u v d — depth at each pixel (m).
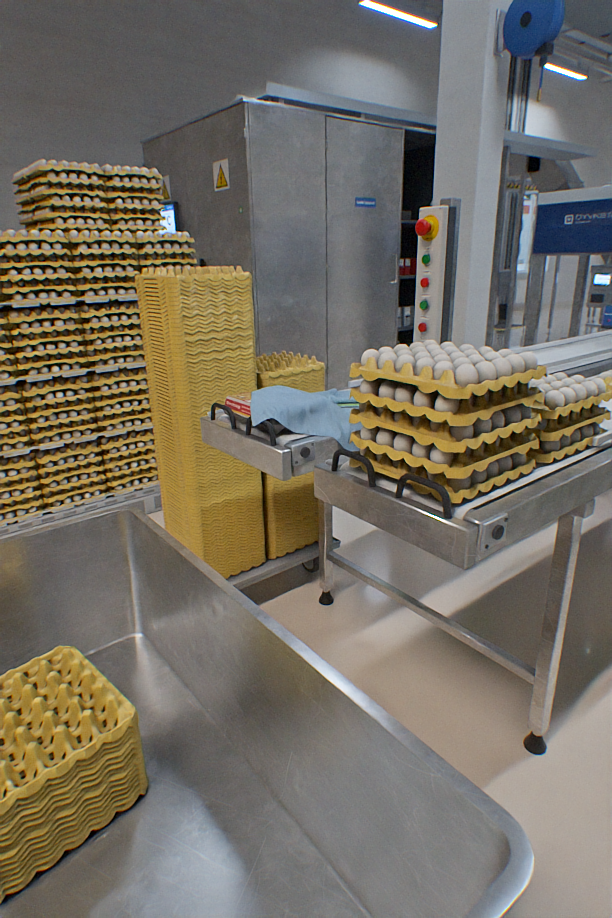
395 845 0.771
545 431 1.198
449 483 1.037
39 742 0.968
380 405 1.084
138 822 1.004
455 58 3.401
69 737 0.951
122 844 0.967
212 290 1.706
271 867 0.925
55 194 2.591
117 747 0.974
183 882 0.906
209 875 0.915
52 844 0.919
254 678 1.023
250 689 1.045
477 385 0.953
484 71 3.279
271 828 0.989
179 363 1.713
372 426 1.115
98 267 2.472
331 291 3.865
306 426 1.460
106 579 1.430
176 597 1.261
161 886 0.901
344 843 0.878
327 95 3.599
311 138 3.459
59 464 2.588
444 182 3.653
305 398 1.510
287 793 1.003
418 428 1.043
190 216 3.889
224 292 1.735
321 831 0.930
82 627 1.417
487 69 3.281
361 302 4.064
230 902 0.876
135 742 1.004
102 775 0.963
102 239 2.443
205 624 1.157
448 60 3.440
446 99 3.509
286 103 3.540
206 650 1.179
